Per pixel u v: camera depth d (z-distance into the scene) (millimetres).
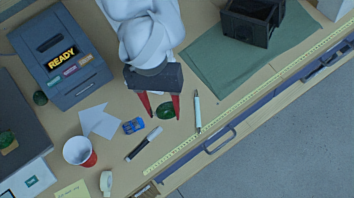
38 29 1276
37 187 1235
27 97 1375
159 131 1268
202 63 1346
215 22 1399
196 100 1291
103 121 1313
